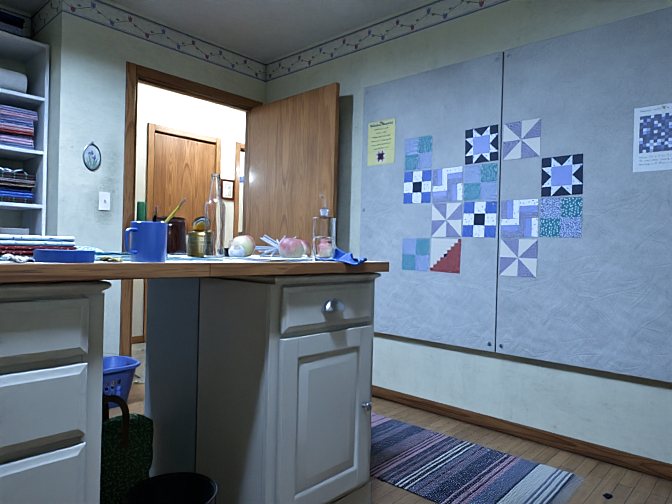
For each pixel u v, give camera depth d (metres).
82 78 2.884
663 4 2.087
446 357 2.770
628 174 2.131
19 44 2.854
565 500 1.849
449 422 2.669
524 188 2.439
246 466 1.470
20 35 2.841
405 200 2.922
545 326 2.361
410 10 2.969
